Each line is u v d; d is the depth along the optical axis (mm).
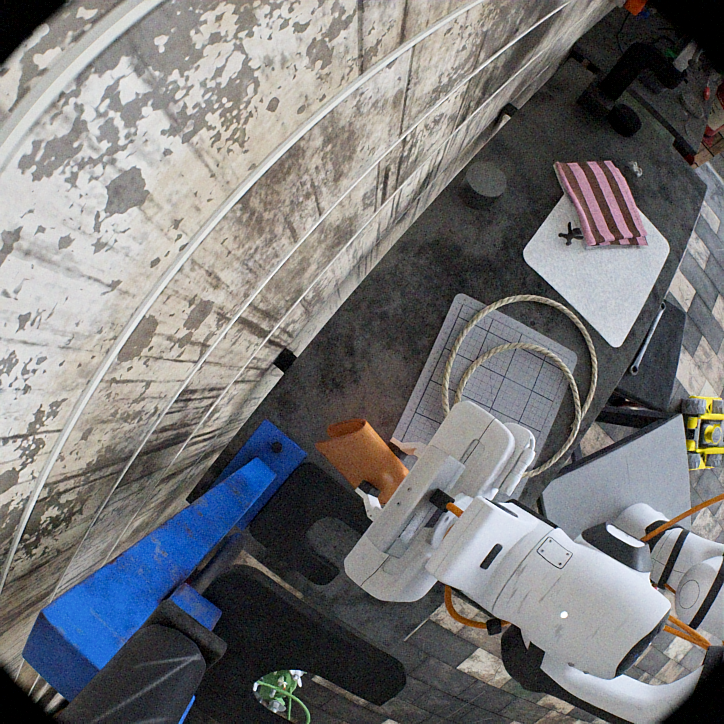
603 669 192
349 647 226
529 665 286
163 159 140
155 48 91
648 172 619
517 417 601
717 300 1495
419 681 1439
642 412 850
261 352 518
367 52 191
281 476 591
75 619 137
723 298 1495
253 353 488
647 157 620
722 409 1347
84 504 299
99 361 200
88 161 106
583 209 598
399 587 322
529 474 589
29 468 185
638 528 631
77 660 121
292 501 586
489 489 345
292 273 401
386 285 610
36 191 93
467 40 274
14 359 131
